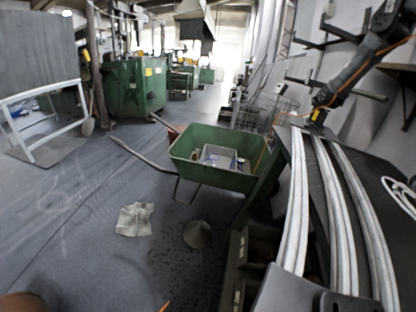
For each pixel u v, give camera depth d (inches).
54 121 93.76
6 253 16.41
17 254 17.76
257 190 19.72
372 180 7.48
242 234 24.66
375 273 2.07
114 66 71.16
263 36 101.41
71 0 175.51
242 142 43.36
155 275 23.48
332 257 3.41
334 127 19.15
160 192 43.90
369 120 14.23
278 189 36.39
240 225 26.21
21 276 14.32
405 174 8.07
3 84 26.99
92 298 16.87
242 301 12.90
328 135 13.11
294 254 3.52
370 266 2.49
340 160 9.49
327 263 4.28
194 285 22.24
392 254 2.38
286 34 139.82
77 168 49.25
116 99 88.77
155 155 61.00
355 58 7.21
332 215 4.96
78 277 19.54
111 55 72.00
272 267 3.03
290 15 93.86
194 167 29.35
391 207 4.71
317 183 7.46
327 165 7.99
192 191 45.17
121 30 70.71
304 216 4.68
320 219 5.21
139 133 78.28
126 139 71.67
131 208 36.88
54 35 39.26
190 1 145.22
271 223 34.98
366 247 3.28
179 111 116.91
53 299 13.84
